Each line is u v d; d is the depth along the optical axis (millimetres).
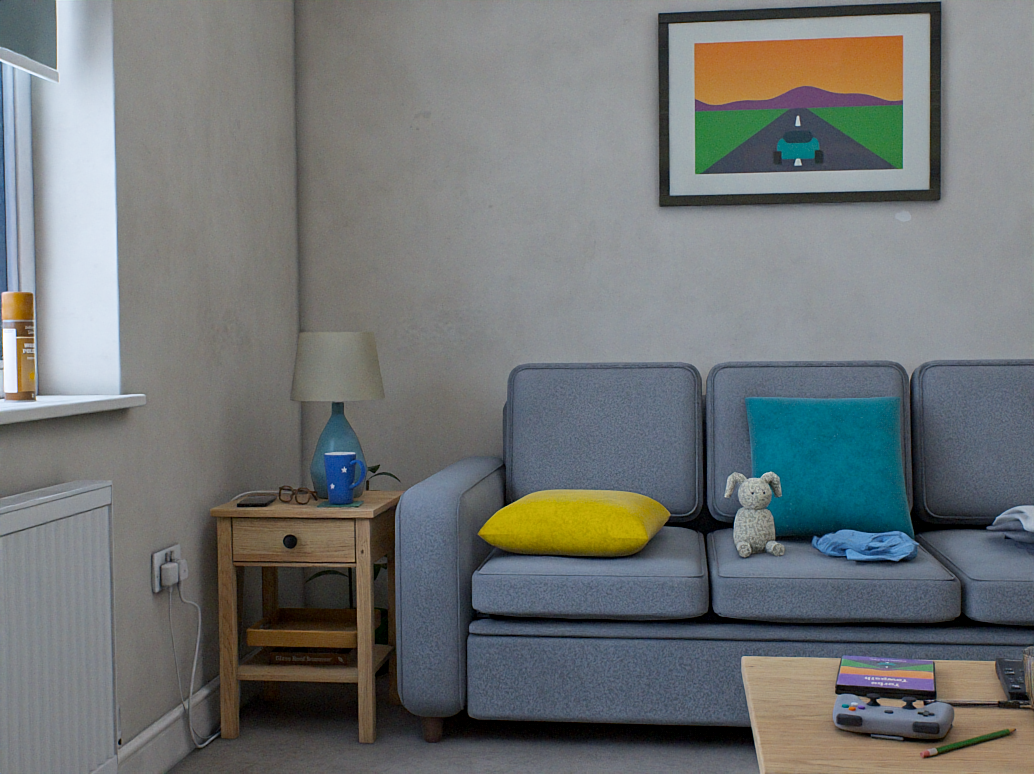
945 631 2845
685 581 2878
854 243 3717
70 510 2246
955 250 3682
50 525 2181
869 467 3199
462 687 2991
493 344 3860
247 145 3464
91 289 2669
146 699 2789
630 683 2934
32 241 2668
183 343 3010
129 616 2706
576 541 2972
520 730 3136
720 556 3089
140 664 2759
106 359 2671
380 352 3905
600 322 3817
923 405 3429
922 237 3692
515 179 3833
